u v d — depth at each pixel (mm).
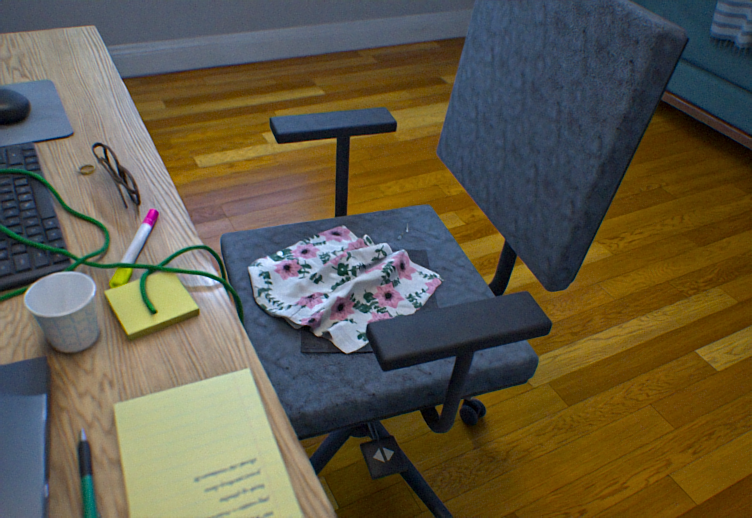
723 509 1367
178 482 519
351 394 938
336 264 1121
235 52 2934
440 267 1182
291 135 1152
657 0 2579
